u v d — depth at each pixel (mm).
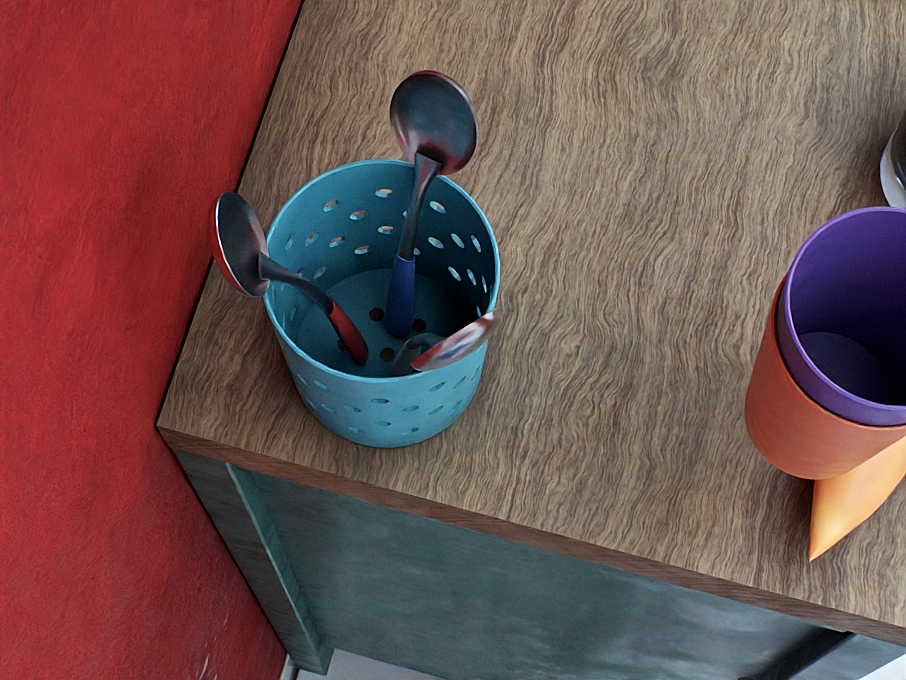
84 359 672
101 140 621
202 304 833
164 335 791
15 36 511
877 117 875
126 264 696
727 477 808
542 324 833
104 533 775
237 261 686
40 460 649
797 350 600
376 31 887
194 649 1077
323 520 993
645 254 846
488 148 865
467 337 634
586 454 811
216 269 840
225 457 837
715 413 819
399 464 808
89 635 796
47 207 581
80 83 581
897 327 687
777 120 873
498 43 885
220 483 900
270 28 841
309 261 788
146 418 798
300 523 1020
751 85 880
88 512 738
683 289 840
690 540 797
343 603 1265
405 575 1087
